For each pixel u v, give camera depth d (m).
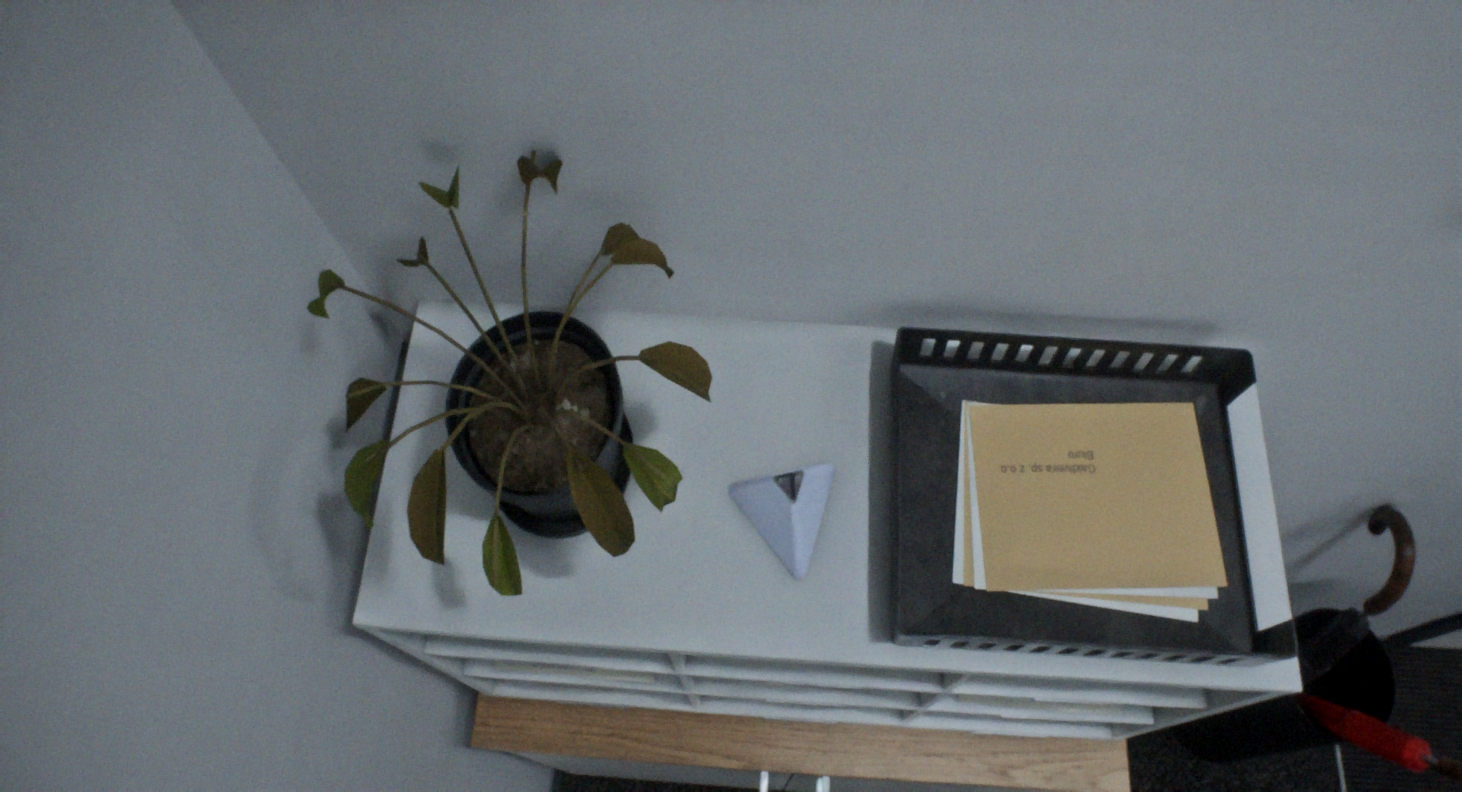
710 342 0.910
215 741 0.689
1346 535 1.378
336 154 0.732
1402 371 0.922
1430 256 0.749
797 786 1.641
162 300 0.607
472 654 0.943
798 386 0.893
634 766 1.443
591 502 0.620
